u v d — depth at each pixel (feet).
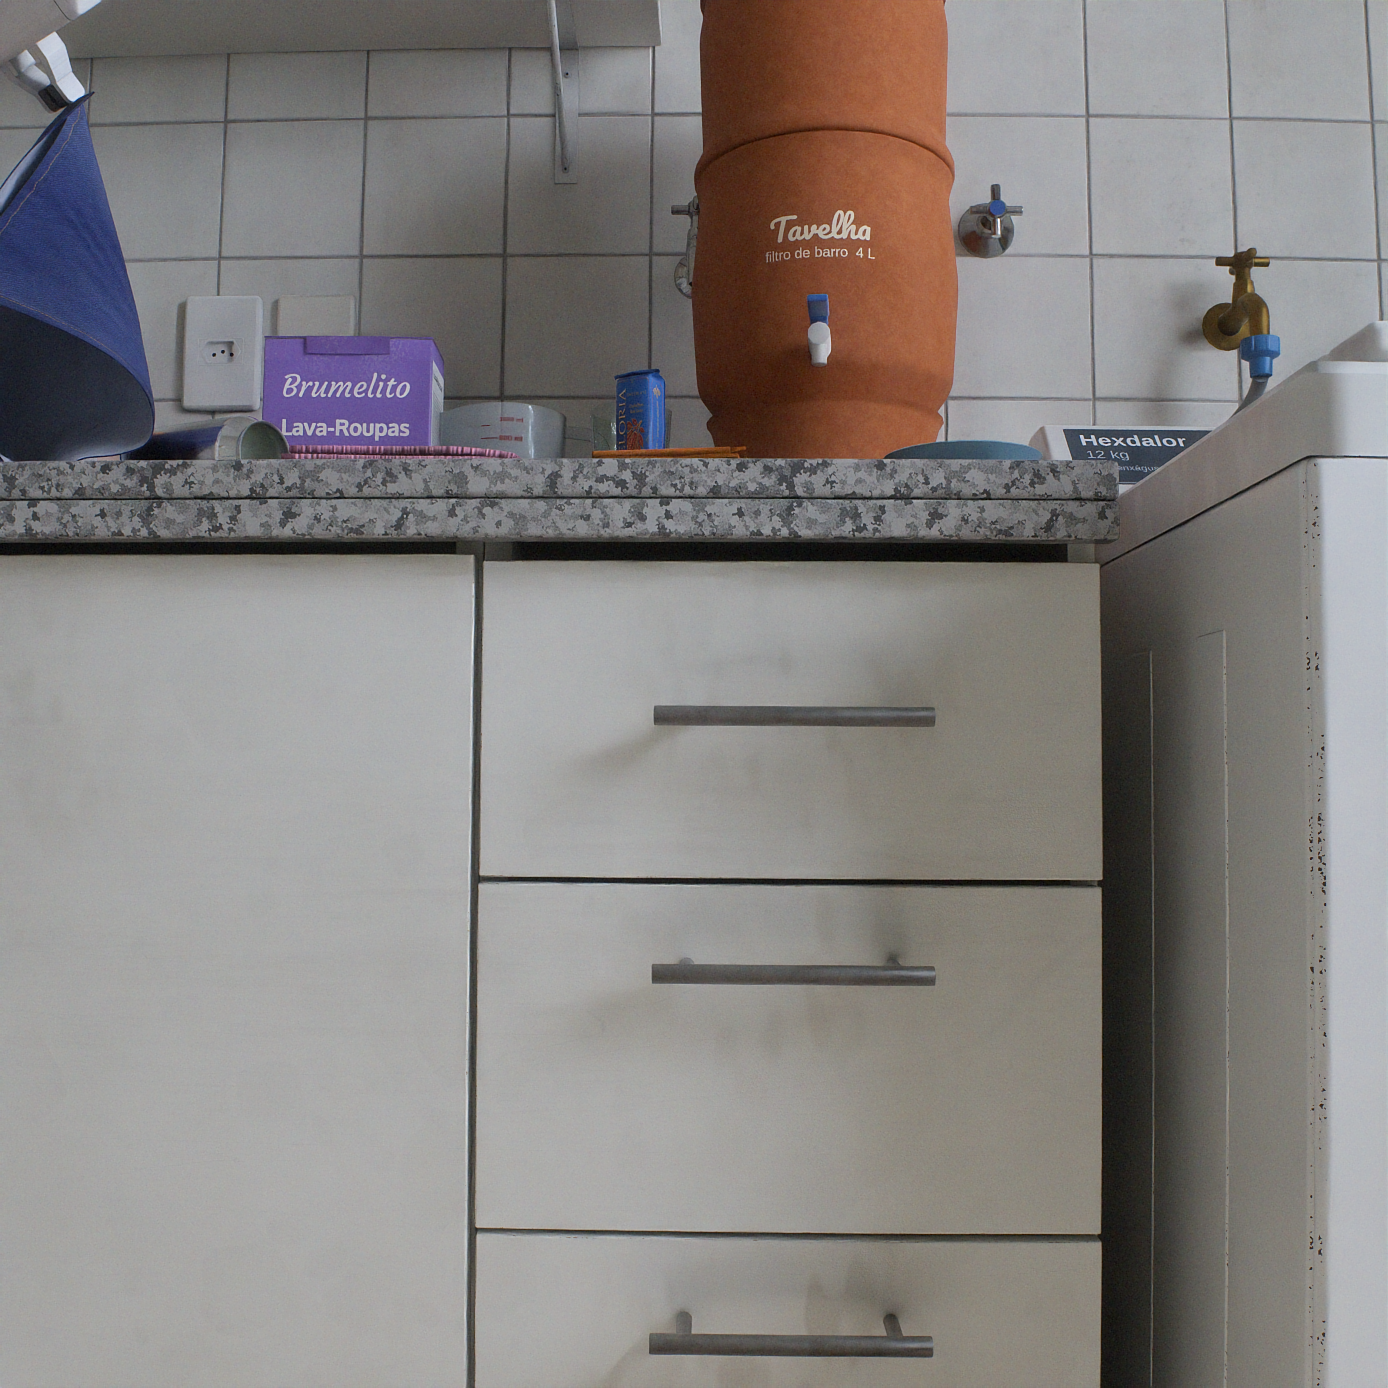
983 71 4.597
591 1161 2.735
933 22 3.717
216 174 4.640
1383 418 2.269
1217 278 4.540
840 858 2.756
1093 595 2.772
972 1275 2.705
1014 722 2.762
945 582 2.781
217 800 2.791
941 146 3.694
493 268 4.599
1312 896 2.256
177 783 2.795
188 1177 2.751
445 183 4.619
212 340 4.576
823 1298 2.709
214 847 2.786
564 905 2.763
